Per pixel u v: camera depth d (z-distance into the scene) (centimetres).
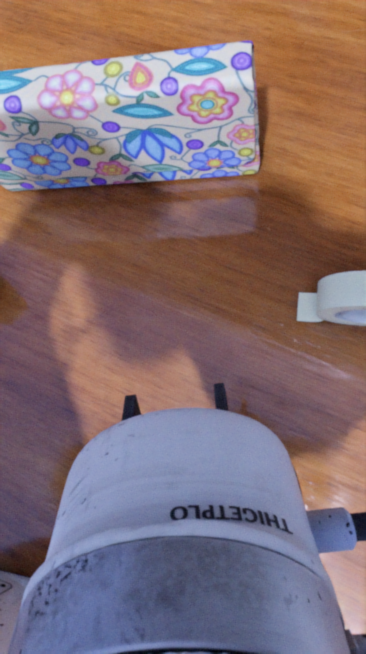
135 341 31.2
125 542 9.4
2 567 29.6
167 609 8.0
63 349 31.9
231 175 32.1
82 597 8.6
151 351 30.8
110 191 33.9
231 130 26.2
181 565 8.7
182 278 31.5
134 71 23.6
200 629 7.7
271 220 31.3
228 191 32.3
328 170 31.3
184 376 30.1
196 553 8.9
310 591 9.3
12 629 24.6
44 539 29.5
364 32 33.0
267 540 9.6
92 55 36.7
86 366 31.4
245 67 22.5
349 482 27.1
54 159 29.6
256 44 34.3
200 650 7.6
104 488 12.4
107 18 37.1
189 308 31.0
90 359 31.5
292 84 33.1
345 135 31.6
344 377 28.4
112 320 31.8
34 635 8.7
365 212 30.3
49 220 34.2
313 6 34.1
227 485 11.8
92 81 23.9
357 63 32.6
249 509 11.3
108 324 31.8
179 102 23.9
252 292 30.5
